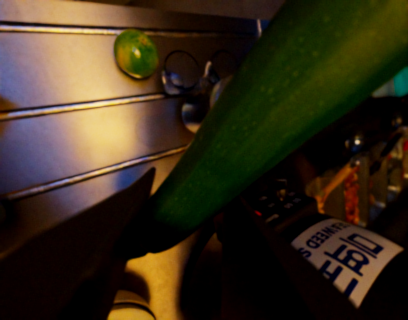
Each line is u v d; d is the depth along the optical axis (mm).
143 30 279
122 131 281
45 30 225
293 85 57
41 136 234
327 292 53
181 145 332
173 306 296
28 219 235
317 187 591
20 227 232
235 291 79
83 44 246
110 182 279
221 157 72
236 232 89
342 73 53
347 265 162
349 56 50
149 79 293
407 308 133
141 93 289
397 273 154
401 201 867
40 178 237
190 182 81
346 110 65
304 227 221
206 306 212
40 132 233
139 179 86
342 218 562
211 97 218
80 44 245
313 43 52
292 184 424
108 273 56
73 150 252
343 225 221
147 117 297
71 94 245
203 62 338
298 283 53
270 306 57
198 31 325
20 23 213
